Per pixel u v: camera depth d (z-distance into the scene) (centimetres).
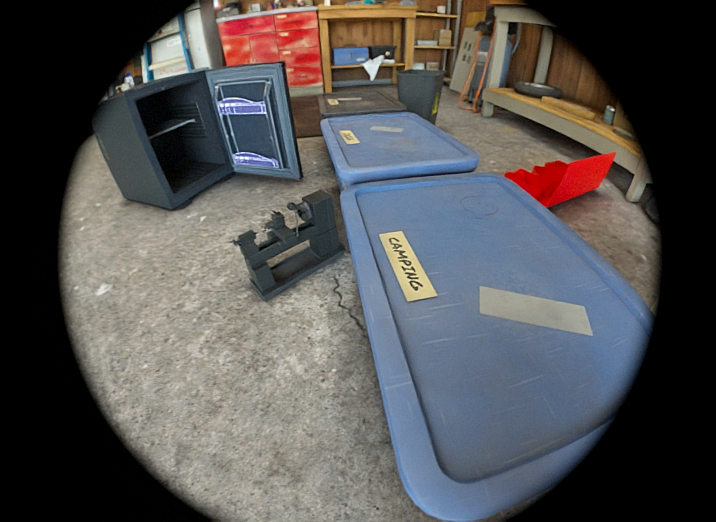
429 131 89.3
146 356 57.2
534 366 26.6
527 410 23.3
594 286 34.6
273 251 68.0
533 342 28.8
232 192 118.5
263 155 118.7
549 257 39.5
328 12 249.8
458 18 288.7
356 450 43.6
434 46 308.6
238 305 68.9
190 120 115.2
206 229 96.6
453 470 20.1
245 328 63.4
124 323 64.3
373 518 35.6
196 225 99.0
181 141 130.3
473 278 36.8
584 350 27.4
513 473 18.8
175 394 50.7
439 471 19.6
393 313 32.8
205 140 123.7
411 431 22.1
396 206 52.1
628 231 88.6
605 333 28.7
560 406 23.2
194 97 109.3
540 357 27.4
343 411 48.8
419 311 32.9
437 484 18.9
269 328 63.3
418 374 26.9
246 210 105.7
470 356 28.1
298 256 82.2
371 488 39.0
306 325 63.7
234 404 49.7
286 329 63.0
